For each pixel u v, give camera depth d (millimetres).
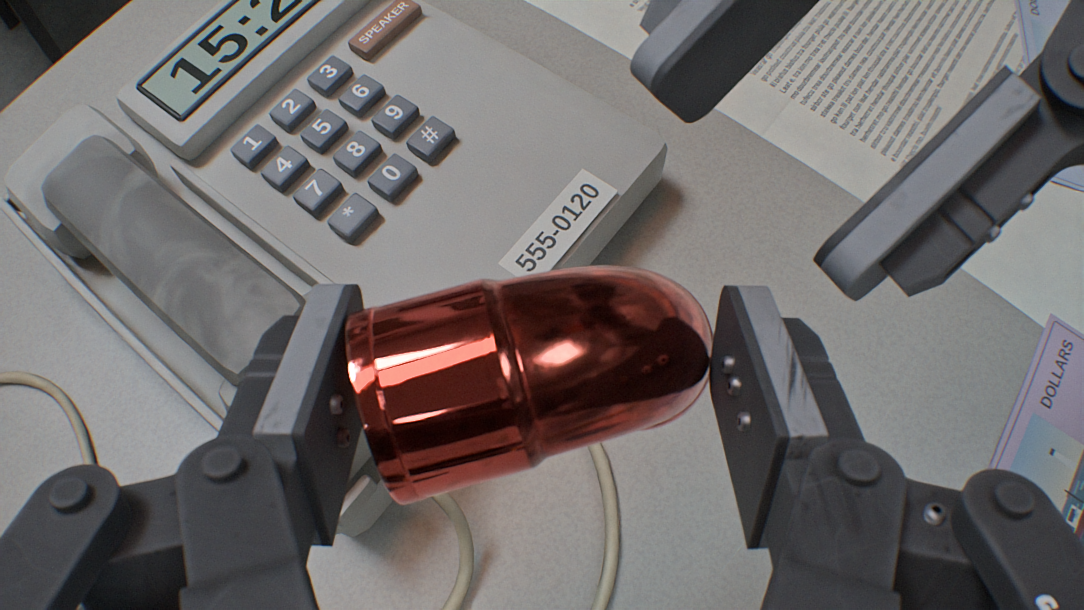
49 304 312
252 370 112
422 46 320
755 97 344
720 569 265
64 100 359
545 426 110
